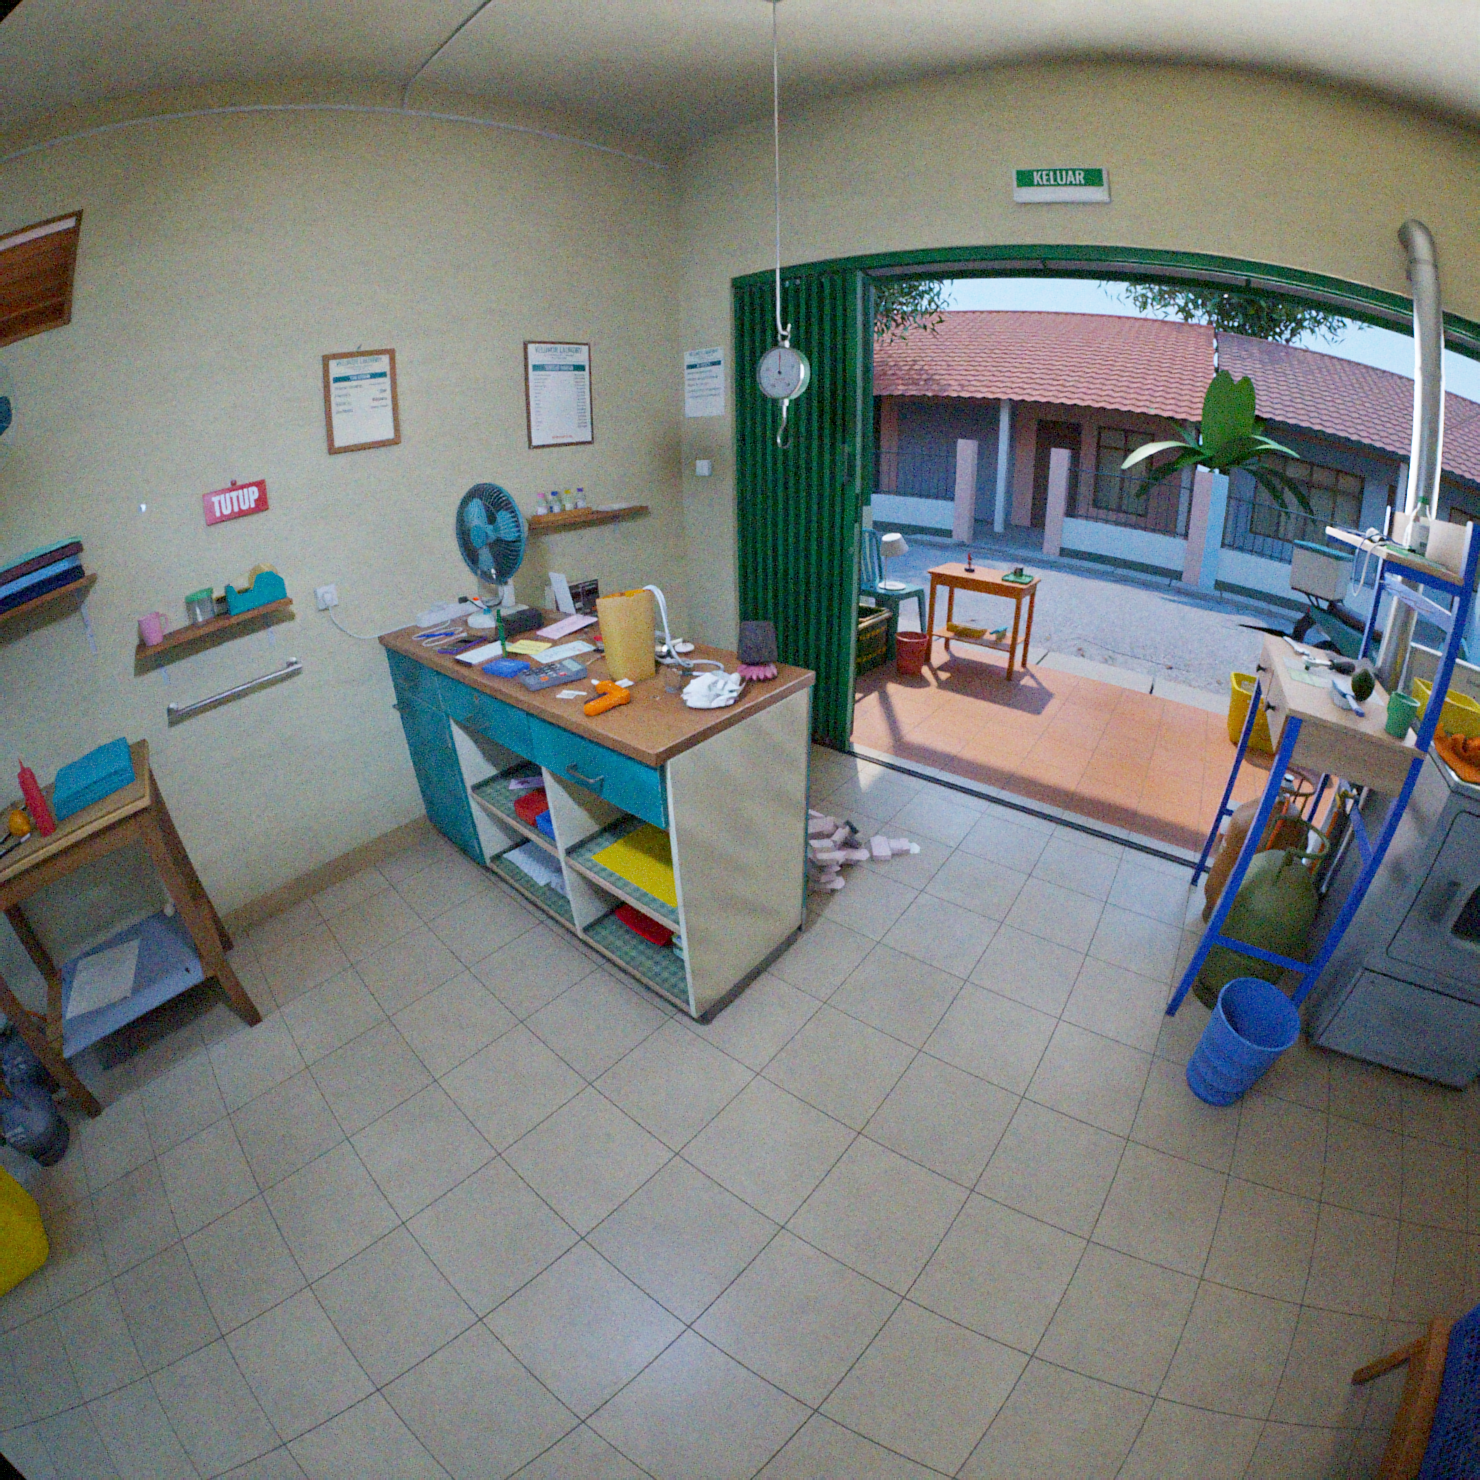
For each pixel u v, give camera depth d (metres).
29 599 0.814
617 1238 1.037
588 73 1.408
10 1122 0.586
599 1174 1.178
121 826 1.022
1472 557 0.689
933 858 2.257
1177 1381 0.597
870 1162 1.216
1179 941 1.761
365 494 1.796
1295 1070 1.215
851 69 1.463
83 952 1.192
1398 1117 0.942
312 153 1.089
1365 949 1.124
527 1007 1.622
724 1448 0.626
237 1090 1.176
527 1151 1.212
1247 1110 1.153
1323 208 0.935
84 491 0.993
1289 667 1.325
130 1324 0.435
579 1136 1.266
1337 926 1.110
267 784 1.759
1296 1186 0.909
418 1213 1.013
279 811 1.814
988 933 1.888
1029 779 2.756
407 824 2.267
